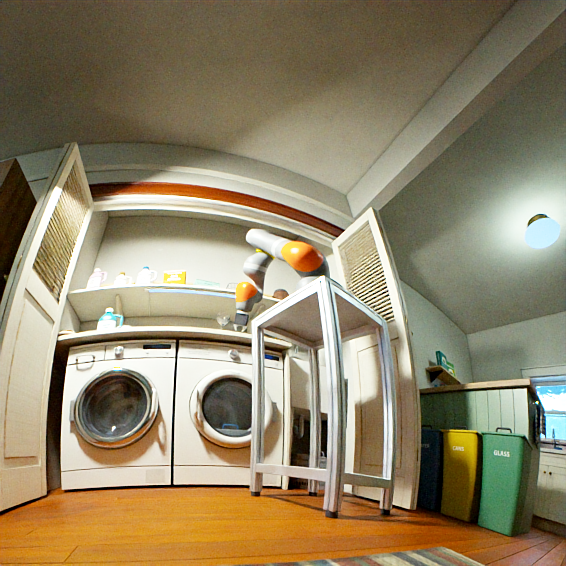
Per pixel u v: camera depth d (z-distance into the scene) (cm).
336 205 62.7
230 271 140.5
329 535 52.9
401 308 66.8
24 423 78.6
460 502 93.6
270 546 44.8
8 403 63.9
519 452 52.5
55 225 37.6
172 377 117.4
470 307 117.6
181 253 126.2
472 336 162.3
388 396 71.4
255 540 48.0
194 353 114.6
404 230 68.9
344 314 65.3
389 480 79.8
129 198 51.3
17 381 65.5
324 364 162.1
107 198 48.1
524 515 72.9
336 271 106.0
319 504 96.8
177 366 116.0
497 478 67.6
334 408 62.2
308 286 53.5
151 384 113.4
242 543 46.0
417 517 86.5
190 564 36.3
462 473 89.4
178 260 129.1
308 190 56.4
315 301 61.6
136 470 129.0
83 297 103.4
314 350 99.1
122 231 104.2
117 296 109.9
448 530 66.1
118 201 51.5
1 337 47.3
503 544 51.1
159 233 112.4
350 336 77.3
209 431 125.5
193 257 129.8
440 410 117.3
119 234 105.2
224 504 86.0
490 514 74.5
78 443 118.1
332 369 58.6
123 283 105.5
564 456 79.1
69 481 123.0
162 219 104.8
